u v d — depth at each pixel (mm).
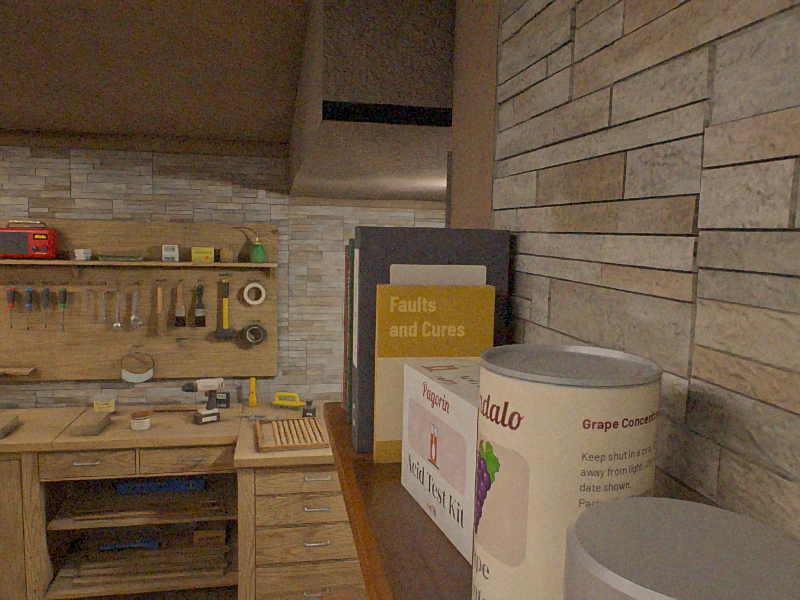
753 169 362
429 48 961
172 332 3364
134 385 3390
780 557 233
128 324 3316
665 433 448
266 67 1807
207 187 3355
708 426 404
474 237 701
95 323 3284
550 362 375
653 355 463
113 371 3327
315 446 2783
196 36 1524
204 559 3216
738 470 376
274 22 1407
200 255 3262
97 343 3297
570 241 591
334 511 2771
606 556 231
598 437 319
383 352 660
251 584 2731
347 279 828
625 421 322
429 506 548
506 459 340
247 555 2714
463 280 704
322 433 2924
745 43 374
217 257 3367
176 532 3522
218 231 3353
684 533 251
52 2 1308
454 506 497
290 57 1694
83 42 1595
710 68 403
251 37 1522
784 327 345
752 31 369
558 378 319
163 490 3329
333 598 922
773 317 352
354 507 564
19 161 3168
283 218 3448
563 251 607
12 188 3174
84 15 1386
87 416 3006
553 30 624
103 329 3295
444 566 468
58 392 3322
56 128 3074
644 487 336
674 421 441
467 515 474
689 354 423
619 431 321
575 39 586
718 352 396
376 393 664
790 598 207
